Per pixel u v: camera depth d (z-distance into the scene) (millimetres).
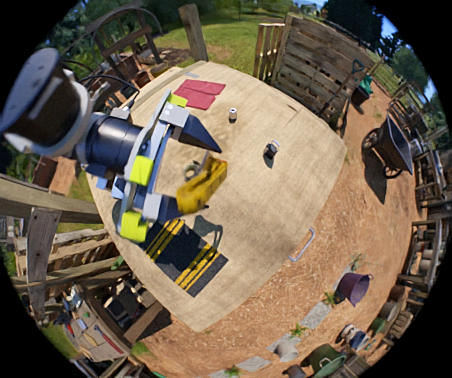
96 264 717
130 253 348
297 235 342
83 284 401
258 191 383
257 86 505
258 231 354
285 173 392
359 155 1344
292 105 468
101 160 80
